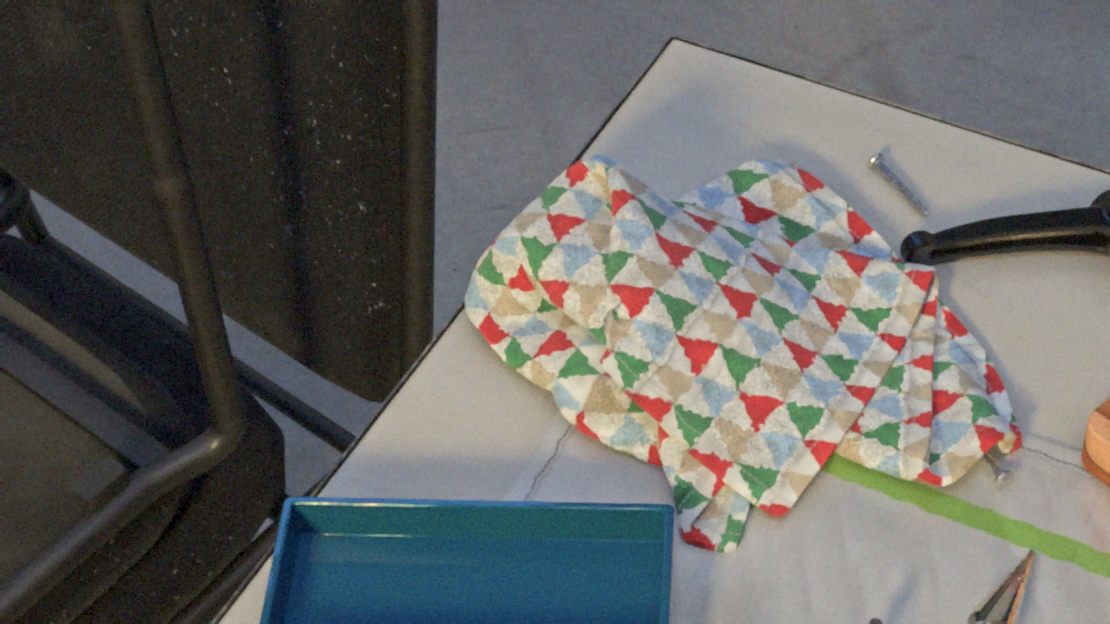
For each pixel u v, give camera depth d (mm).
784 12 2278
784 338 939
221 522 1260
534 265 952
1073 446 924
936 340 964
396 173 1208
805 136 1072
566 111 2191
